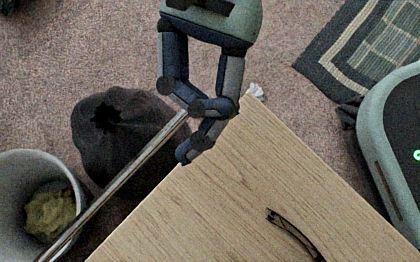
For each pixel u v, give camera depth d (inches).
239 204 21.05
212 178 21.24
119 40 58.53
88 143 44.00
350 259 20.67
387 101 46.58
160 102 48.58
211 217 20.96
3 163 45.41
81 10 59.16
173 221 20.93
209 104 17.54
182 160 18.39
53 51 58.30
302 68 57.84
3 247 46.86
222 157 21.39
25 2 58.32
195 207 21.03
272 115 21.70
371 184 51.14
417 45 58.29
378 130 46.18
